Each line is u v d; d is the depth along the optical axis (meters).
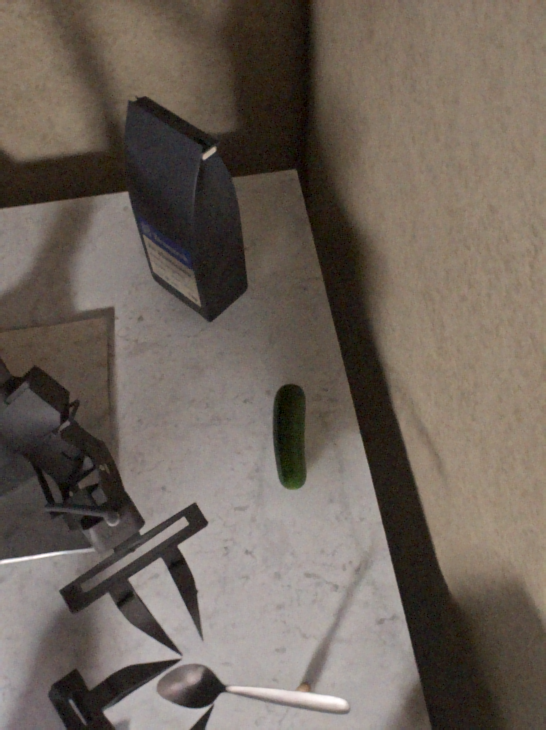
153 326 1.048
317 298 1.066
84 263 1.119
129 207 1.182
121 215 1.172
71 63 1.204
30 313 1.069
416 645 1.132
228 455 0.932
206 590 0.839
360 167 0.985
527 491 0.571
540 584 0.574
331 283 1.409
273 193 1.188
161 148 0.821
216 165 0.827
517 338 0.543
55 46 1.171
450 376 0.728
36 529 0.873
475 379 0.653
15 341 1.027
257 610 0.824
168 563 0.635
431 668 1.045
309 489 0.903
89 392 0.976
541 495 0.544
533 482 0.556
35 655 0.805
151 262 1.035
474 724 0.849
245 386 0.988
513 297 0.538
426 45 0.638
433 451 0.841
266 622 0.817
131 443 0.946
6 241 1.150
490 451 0.643
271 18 1.195
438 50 0.610
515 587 0.634
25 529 0.873
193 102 1.317
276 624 0.815
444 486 0.817
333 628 0.811
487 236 0.569
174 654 0.801
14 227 1.166
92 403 0.967
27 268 1.117
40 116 1.286
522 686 0.656
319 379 0.990
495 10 0.488
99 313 1.065
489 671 0.754
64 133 1.328
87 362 1.003
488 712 0.781
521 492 0.584
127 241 1.141
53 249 1.137
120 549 0.618
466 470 0.724
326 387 0.983
